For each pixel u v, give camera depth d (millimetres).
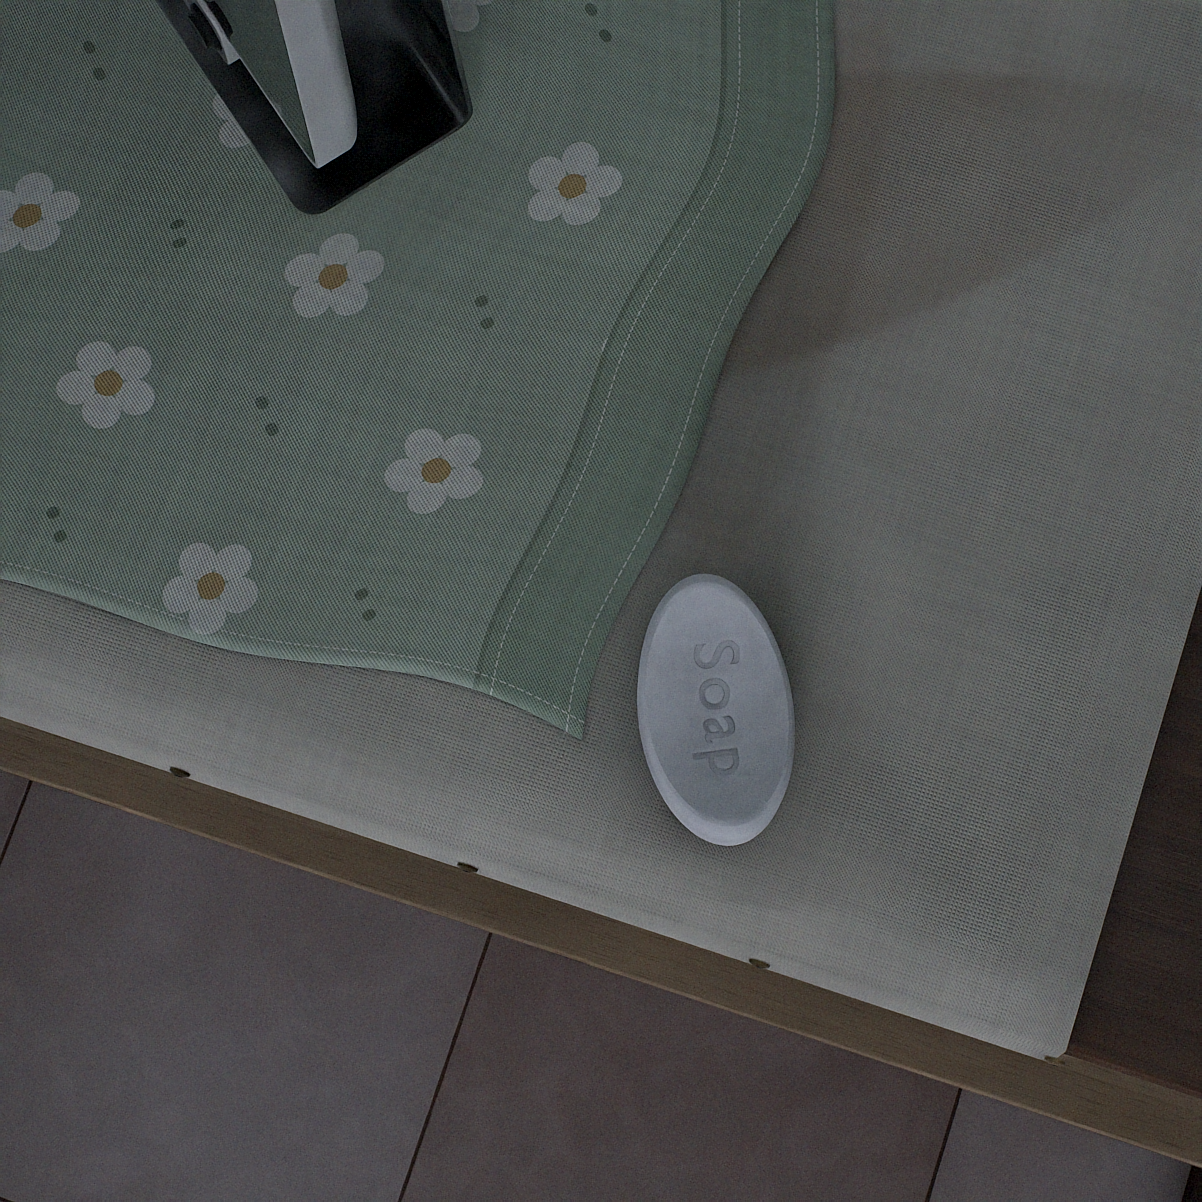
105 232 1080
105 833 1836
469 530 1055
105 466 1060
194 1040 1807
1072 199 1087
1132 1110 1540
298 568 1051
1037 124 1094
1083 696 1045
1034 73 1098
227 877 1830
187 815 1573
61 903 1826
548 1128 1796
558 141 1089
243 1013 1811
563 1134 1795
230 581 1050
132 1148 1792
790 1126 1797
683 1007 1813
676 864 1032
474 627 1047
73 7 1101
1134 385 1071
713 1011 1813
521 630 1046
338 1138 1794
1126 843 1043
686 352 1070
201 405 1065
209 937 1822
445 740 1039
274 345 1071
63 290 1075
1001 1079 1543
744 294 1075
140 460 1060
